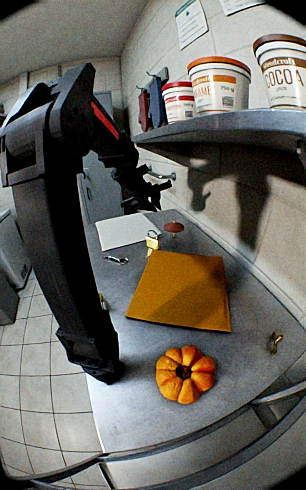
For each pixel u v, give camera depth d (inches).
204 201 24.75
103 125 7.31
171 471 6.28
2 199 59.11
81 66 3.25
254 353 9.85
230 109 6.31
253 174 14.27
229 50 7.66
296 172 9.42
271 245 14.35
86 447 16.37
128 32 22.41
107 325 8.40
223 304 14.05
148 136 13.20
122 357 11.02
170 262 19.69
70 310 6.21
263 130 3.65
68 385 30.92
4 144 3.58
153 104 25.50
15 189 4.24
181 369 9.08
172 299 15.15
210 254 21.22
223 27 5.07
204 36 8.27
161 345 11.78
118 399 8.15
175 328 13.00
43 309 52.72
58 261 5.19
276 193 12.27
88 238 26.84
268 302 13.71
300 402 4.18
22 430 14.89
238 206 17.98
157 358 10.86
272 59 2.02
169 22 9.76
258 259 16.54
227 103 6.12
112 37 24.46
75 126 3.93
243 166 15.20
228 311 13.52
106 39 25.16
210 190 22.50
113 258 21.83
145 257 21.61
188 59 13.81
